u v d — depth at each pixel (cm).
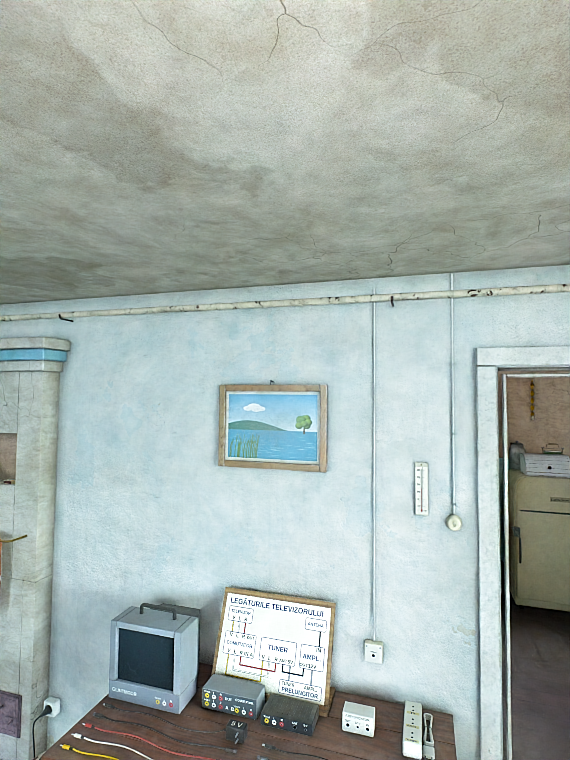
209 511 185.1
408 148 82.0
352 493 168.1
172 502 190.5
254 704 148.1
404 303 165.9
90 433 204.7
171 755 133.3
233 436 182.6
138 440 196.9
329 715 150.9
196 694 160.9
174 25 55.5
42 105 71.0
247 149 82.9
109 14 54.0
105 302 206.0
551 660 312.1
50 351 201.0
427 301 163.5
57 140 80.6
